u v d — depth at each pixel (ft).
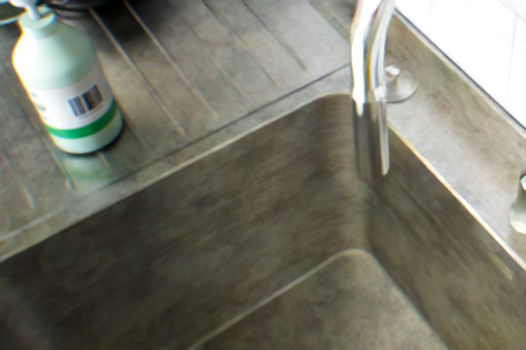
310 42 3.571
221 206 3.320
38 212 2.873
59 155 3.052
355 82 1.746
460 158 3.149
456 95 3.281
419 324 3.919
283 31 3.608
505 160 3.157
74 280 3.002
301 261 3.972
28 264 2.807
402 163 3.314
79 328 3.174
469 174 3.098
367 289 4.030
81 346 3.244
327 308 3.944
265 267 3.792
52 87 2.775
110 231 2.979
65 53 2.752
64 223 2.825
